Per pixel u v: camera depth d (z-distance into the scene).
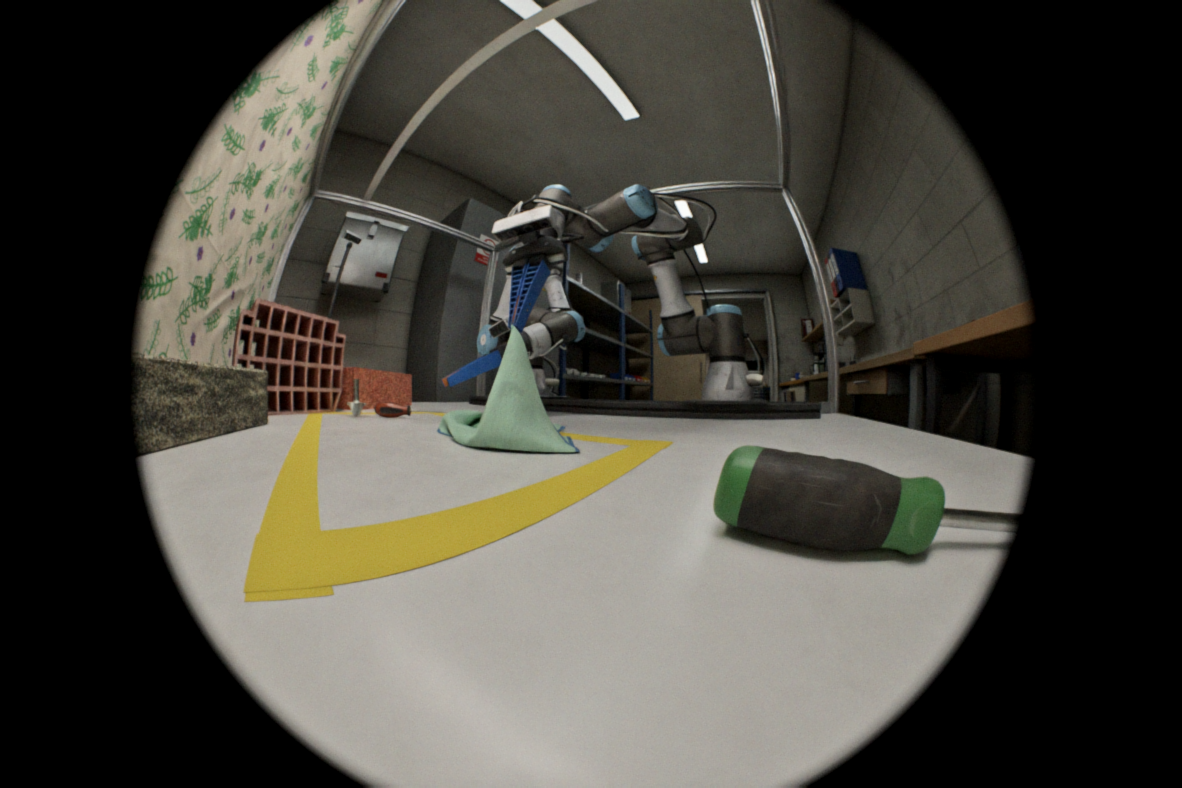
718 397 0.502
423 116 0.251
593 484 0.146
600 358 3.210
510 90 0.625
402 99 0.377
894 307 0.535
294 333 0.198
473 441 0.214
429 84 0.364
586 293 2.149
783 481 0.058
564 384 1.836
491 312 1.290
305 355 0.233
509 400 0.236
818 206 1.094
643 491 0.133
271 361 0.145
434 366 1.050
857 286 0.895
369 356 1.042
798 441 0.209
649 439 0.296
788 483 0.056
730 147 0.958
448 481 0.130
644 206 0.335
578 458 0.210
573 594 0.052
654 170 1.434
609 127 1.021
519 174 1.503
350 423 0.247
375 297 0.937
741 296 3.006
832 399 0.428
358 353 0.977
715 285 3.200
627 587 0.055
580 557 0.072
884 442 0.111
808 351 2.485
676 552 0.071
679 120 0.851
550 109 0.844
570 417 0.553
